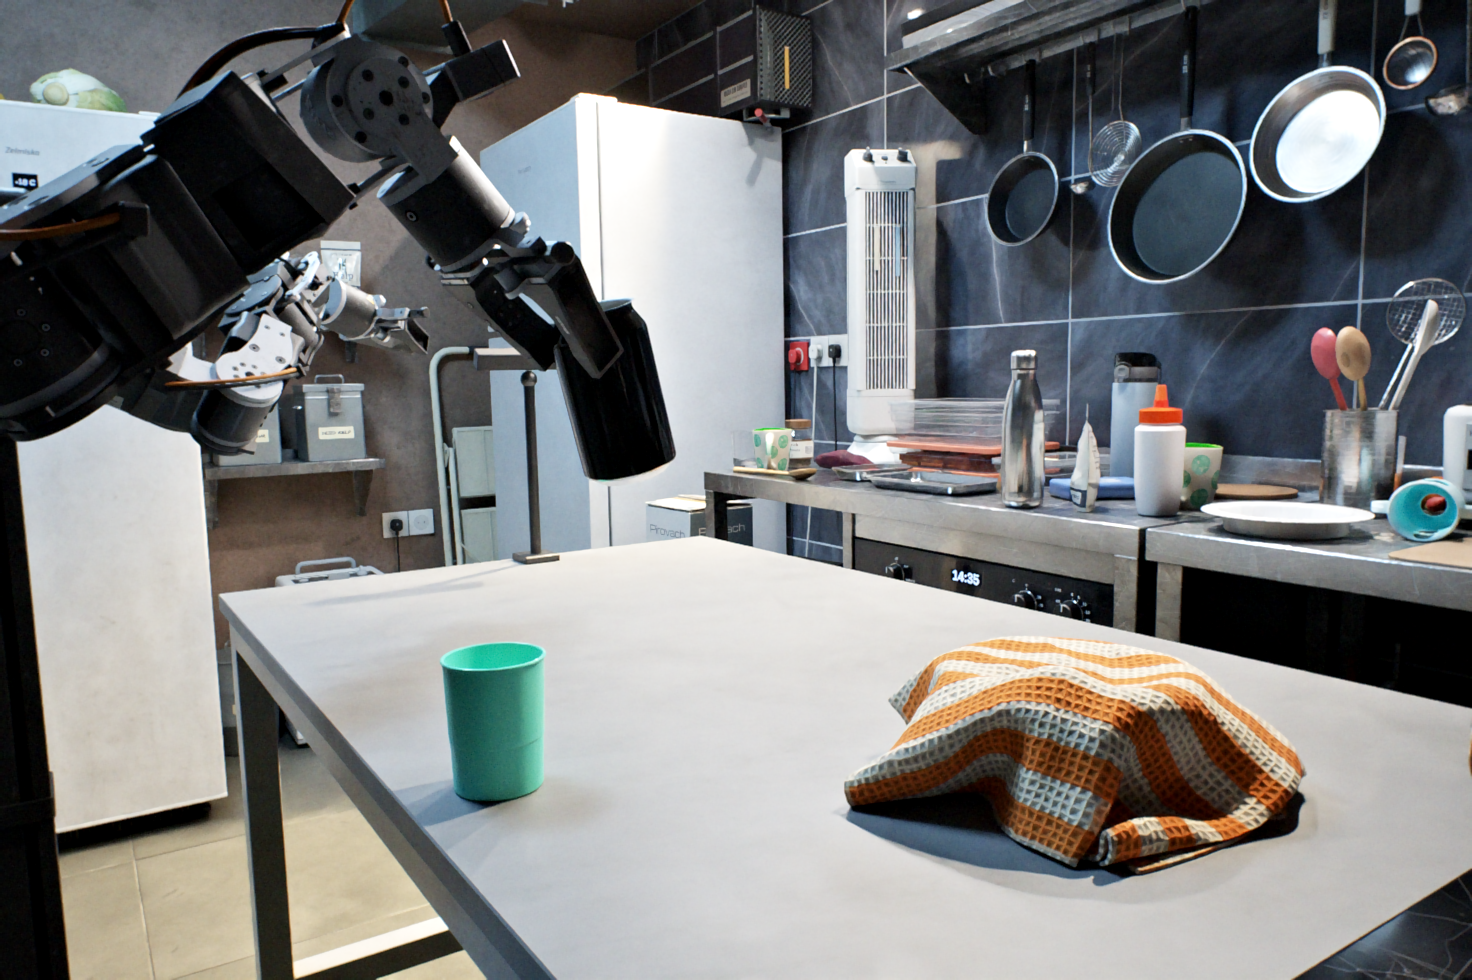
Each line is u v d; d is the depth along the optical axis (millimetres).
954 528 1783
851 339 2543
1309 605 1825
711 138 2895
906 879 609
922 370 2655
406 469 3450
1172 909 570
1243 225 1915
